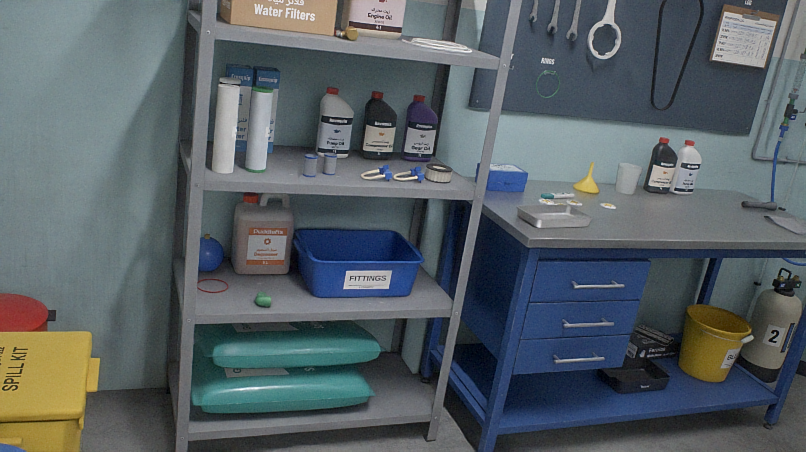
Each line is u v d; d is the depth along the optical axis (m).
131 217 2.474
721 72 3.096
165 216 2.514
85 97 2.290
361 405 2.616
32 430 1.711
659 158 3.015
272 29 2.071
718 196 3.202
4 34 2.148
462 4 2.612
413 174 2.394
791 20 3.141
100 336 2.584
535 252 2.318
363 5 2.258
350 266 2.402
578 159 3.022
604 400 2.821
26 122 2.255
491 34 2.670
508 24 2.196
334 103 2.424
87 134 2.331
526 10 2.684
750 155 3.349
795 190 3.536
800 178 3.519
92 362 1.960
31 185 2.326
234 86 2.088
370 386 2.745
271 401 2.414
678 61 2.999
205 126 1.995
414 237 2.867
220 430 2.356
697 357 3.075
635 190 3.064
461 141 2.806
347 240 2.671
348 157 2.529
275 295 2.390
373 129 2.508
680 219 2.734
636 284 2.517
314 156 2.244
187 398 2.269
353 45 2.060
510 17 2.190
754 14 3.007
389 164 2.523
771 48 3.146
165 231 2.532
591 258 2.433
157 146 2.422
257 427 2.401
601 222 2.534
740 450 2.913
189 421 2.373
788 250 2.744
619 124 3.032
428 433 2.657
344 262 2.376
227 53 2.394
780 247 2.666
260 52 2.430
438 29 2.615
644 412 2.778
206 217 2.566
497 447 2.702
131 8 2.246
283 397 2.427
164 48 2.321
